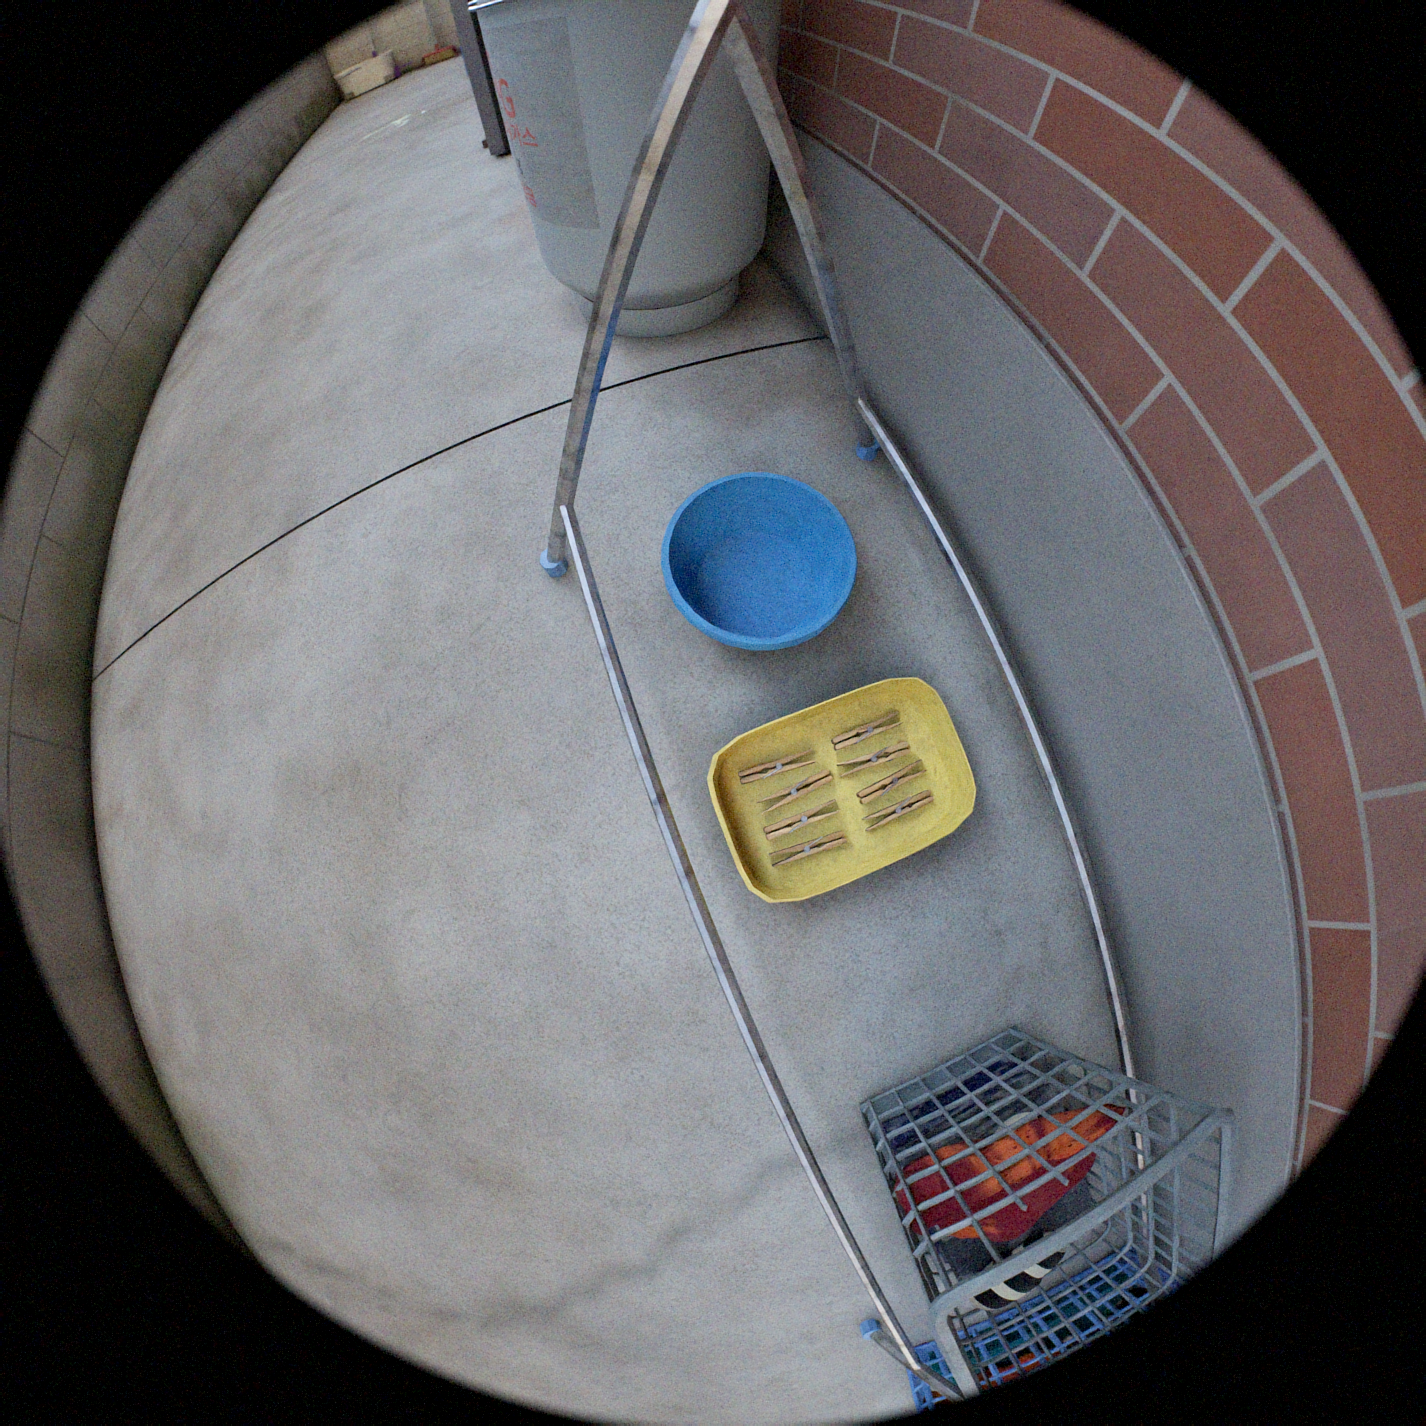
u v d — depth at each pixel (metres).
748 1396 0.272
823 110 0.382
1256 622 0.240
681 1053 0.436
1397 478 0.108
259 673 0.519
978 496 0.497
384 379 0.635
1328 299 0.102
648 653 0.533
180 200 0.553
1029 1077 0.372
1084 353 0.299
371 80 1.420
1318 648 0.193
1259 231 0.118
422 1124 0.396
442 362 0.639
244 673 0.518
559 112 0.296
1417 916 0.111
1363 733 0.165
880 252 0.447
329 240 0.792
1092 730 0.439
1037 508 0.418
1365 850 0.163
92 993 0.306
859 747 0.510
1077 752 0.470
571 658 0.530
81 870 0.383
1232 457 0.218
